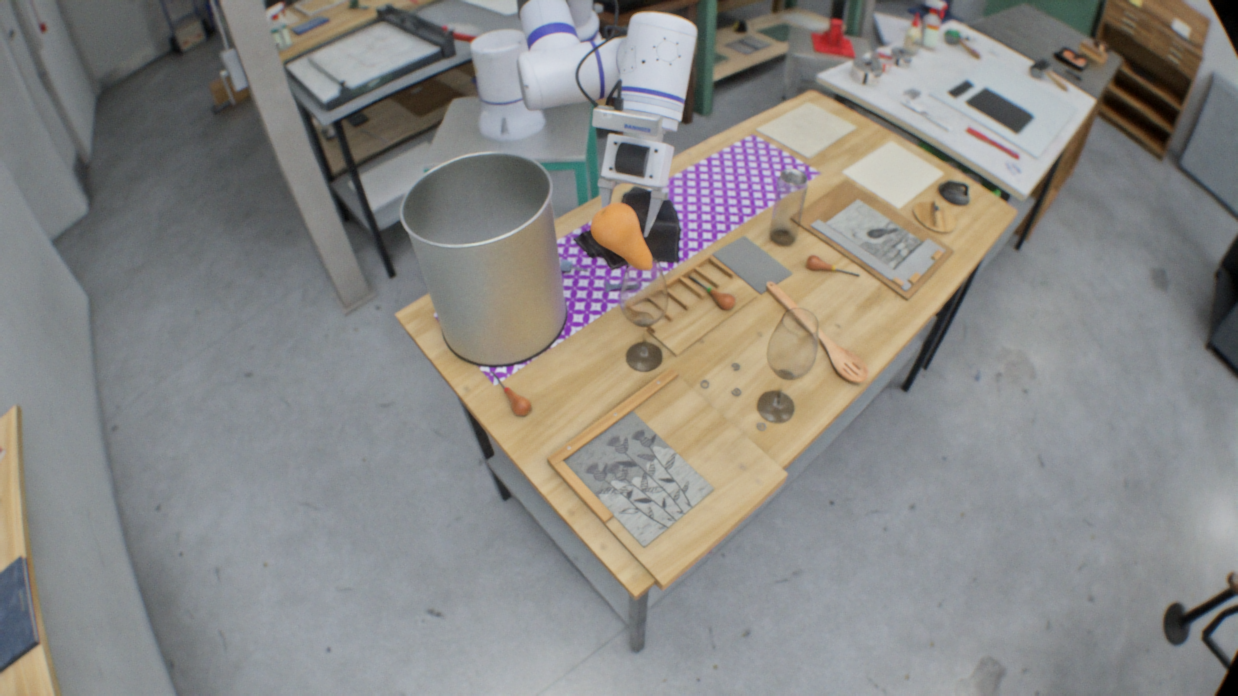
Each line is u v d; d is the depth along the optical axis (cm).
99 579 147.2
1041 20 237.4
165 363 238.1
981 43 203.5
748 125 165.4
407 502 193.5
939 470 186.6
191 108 413.8
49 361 188.2
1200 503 157.4
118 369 238.2
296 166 193.5
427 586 175.5
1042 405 197.3
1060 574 156.0
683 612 167.0
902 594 162.4
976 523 172.9
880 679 147.2
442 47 202.1
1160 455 174.8
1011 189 140.3
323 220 214.8
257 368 232.4
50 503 140.4
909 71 180.3
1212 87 240.3
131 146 391.5
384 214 246.7
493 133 170.4
